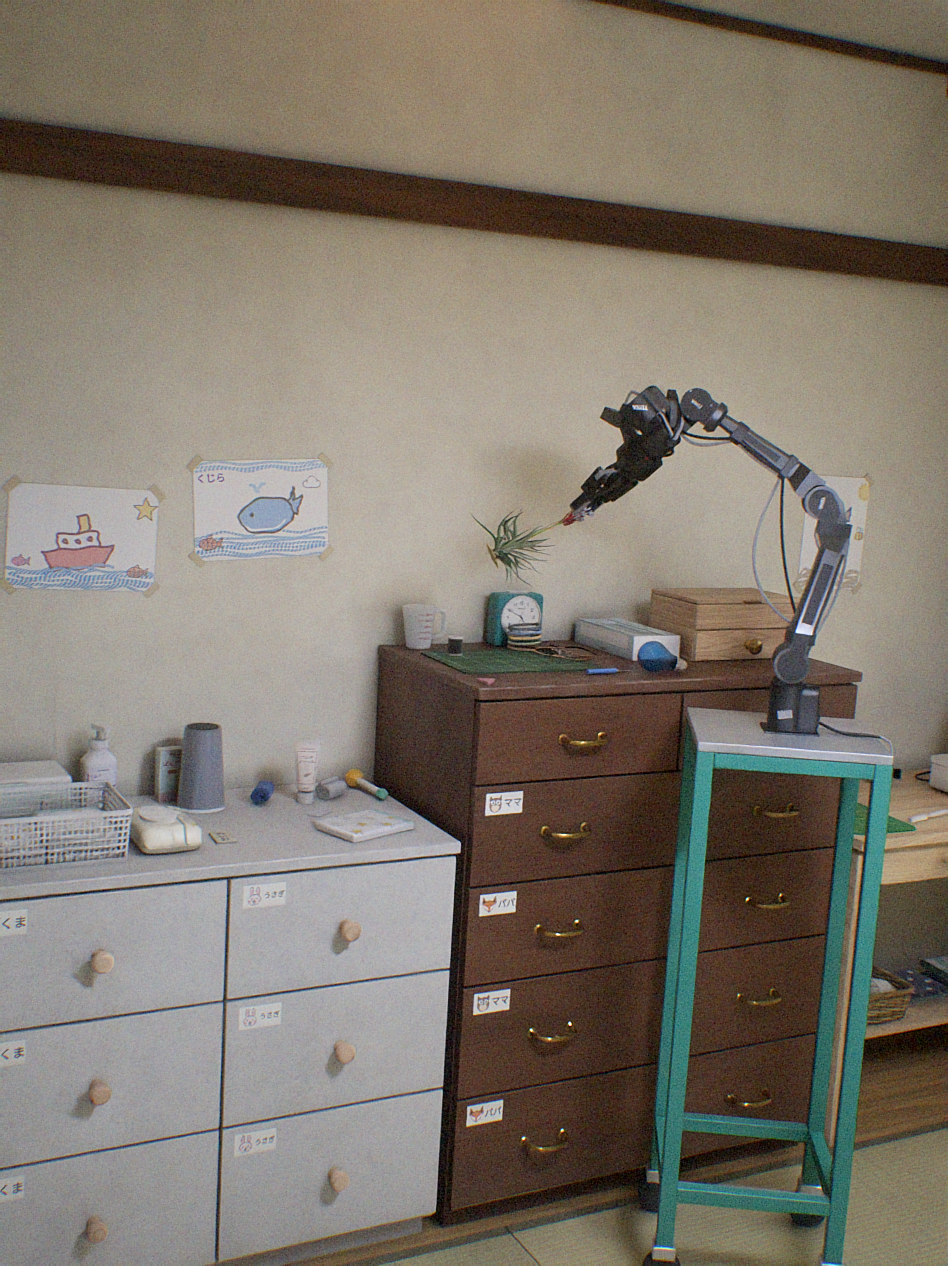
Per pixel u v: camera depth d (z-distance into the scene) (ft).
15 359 8.329
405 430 9.517
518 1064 8.955
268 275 8.927
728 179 10.349
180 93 8.509
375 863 8.292
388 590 9.650
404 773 9.359
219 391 8.905
